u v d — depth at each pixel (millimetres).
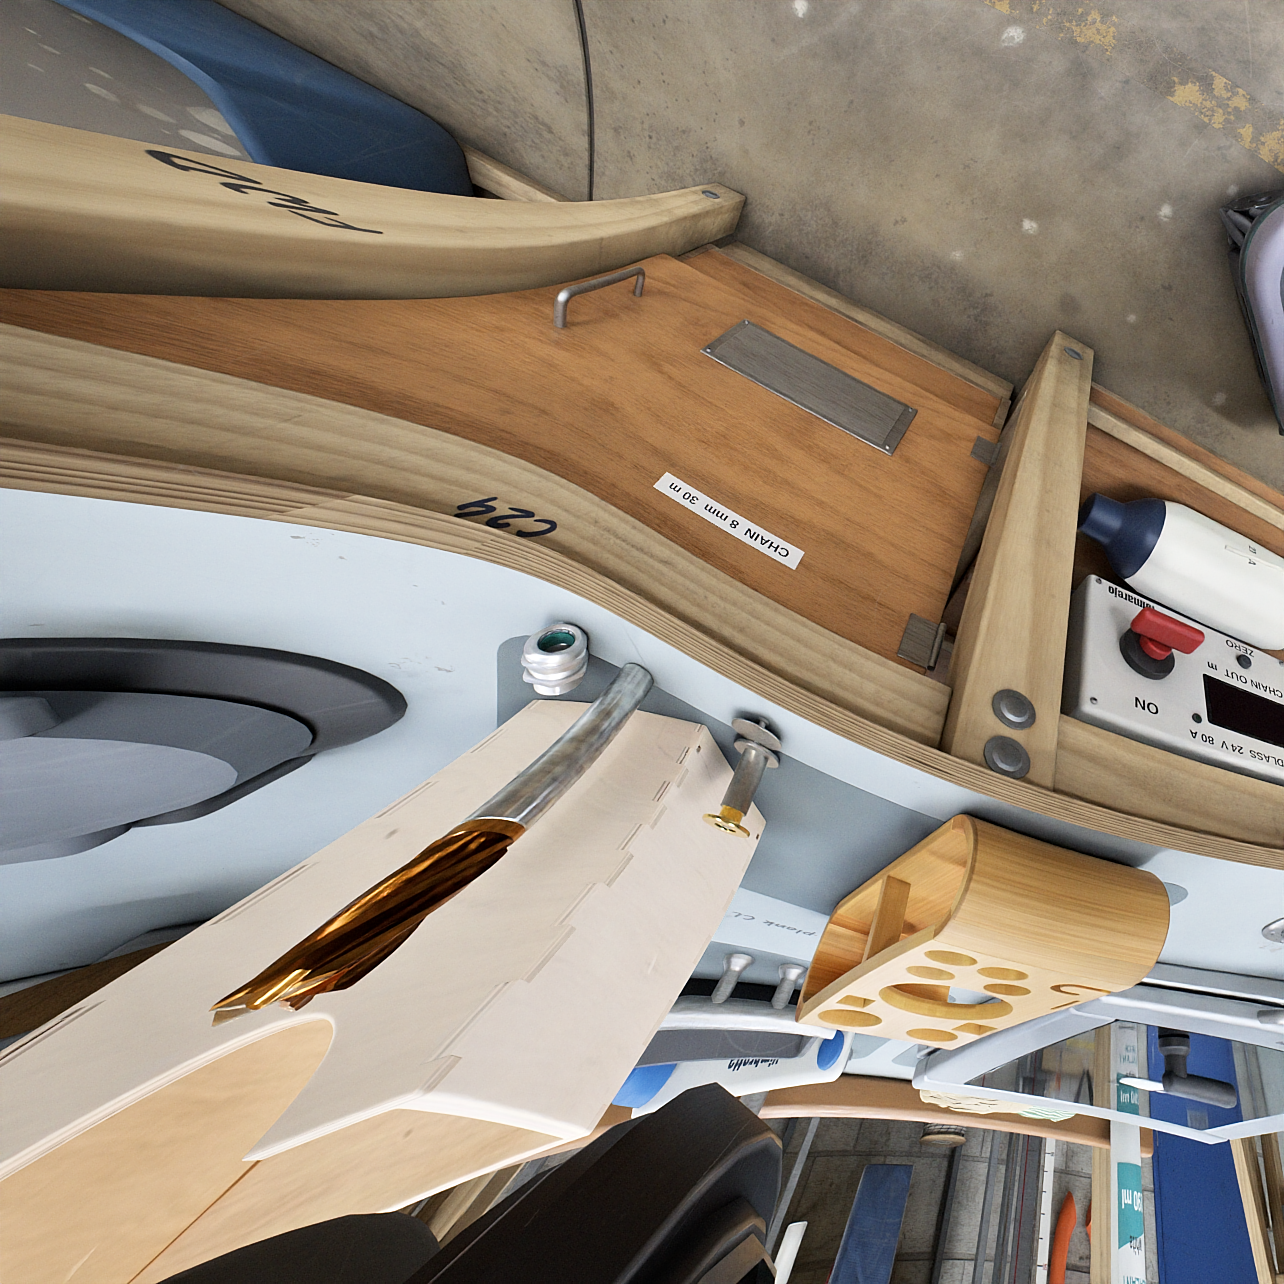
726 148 840
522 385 440
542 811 230
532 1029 227
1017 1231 3573
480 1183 1105
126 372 309
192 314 387
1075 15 751
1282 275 714
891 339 913
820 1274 3207
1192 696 533
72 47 815
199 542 245
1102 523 932
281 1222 267
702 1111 70
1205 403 1073
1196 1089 497
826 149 852
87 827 290
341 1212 264
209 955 240
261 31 778
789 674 364
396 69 814
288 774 340
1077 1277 3628
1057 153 867
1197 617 981
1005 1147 3707
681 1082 685
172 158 426
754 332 690
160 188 405
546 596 264
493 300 492
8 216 370
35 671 268
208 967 237
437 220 484
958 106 826
